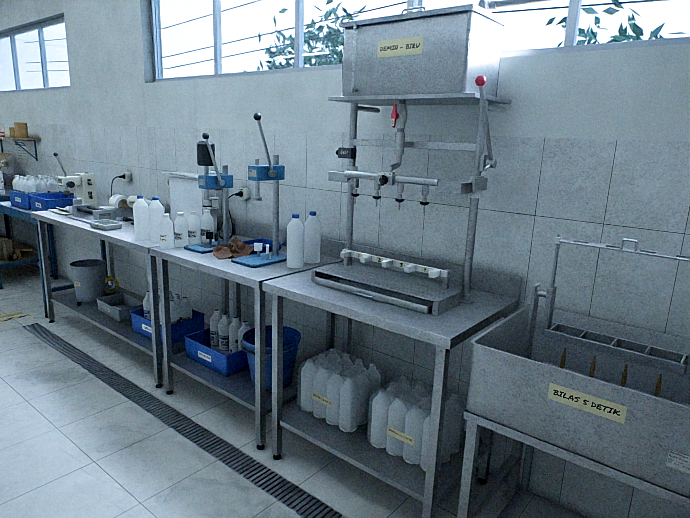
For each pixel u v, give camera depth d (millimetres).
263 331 2287
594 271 1884
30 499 2043
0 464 2247
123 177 3878
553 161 1913
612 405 1347
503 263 2105
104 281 3859
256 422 2397
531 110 1934
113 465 2268
